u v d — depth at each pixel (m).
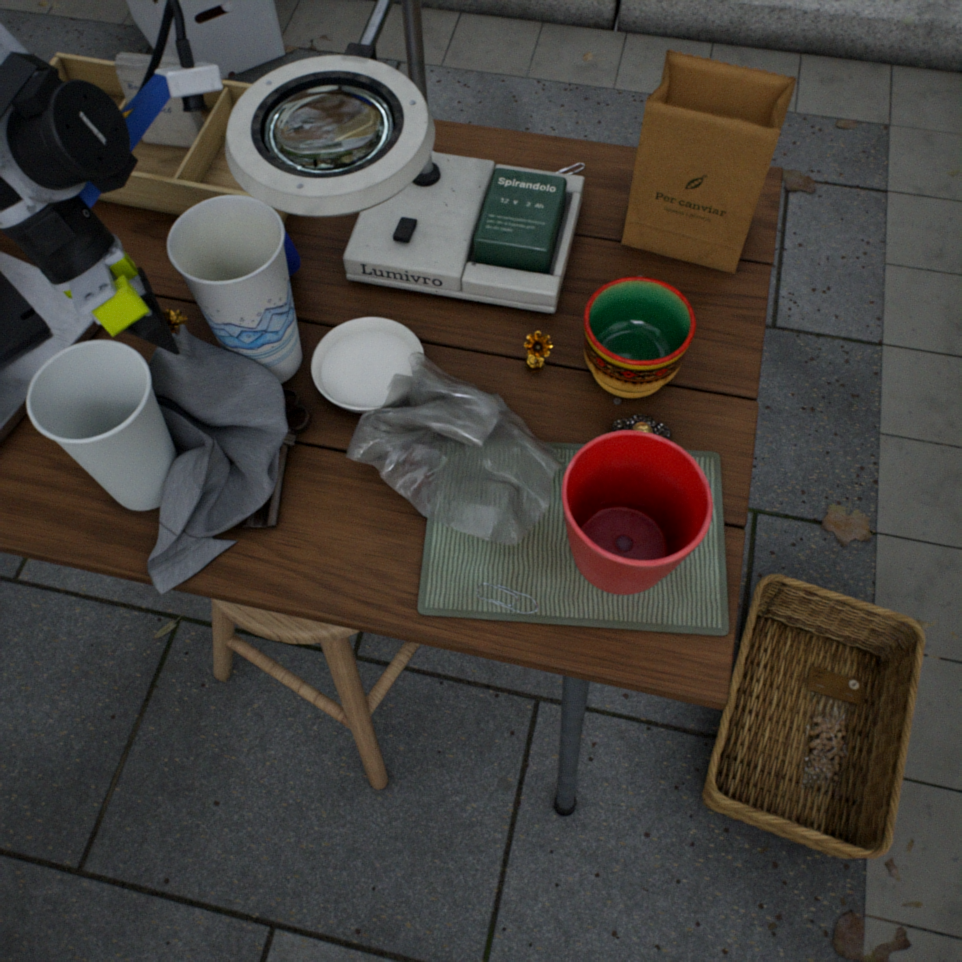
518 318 0.886
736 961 1.314
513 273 0.870
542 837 1.400
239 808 1.435
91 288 0.628
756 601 1.429
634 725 1.475
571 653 0.729
